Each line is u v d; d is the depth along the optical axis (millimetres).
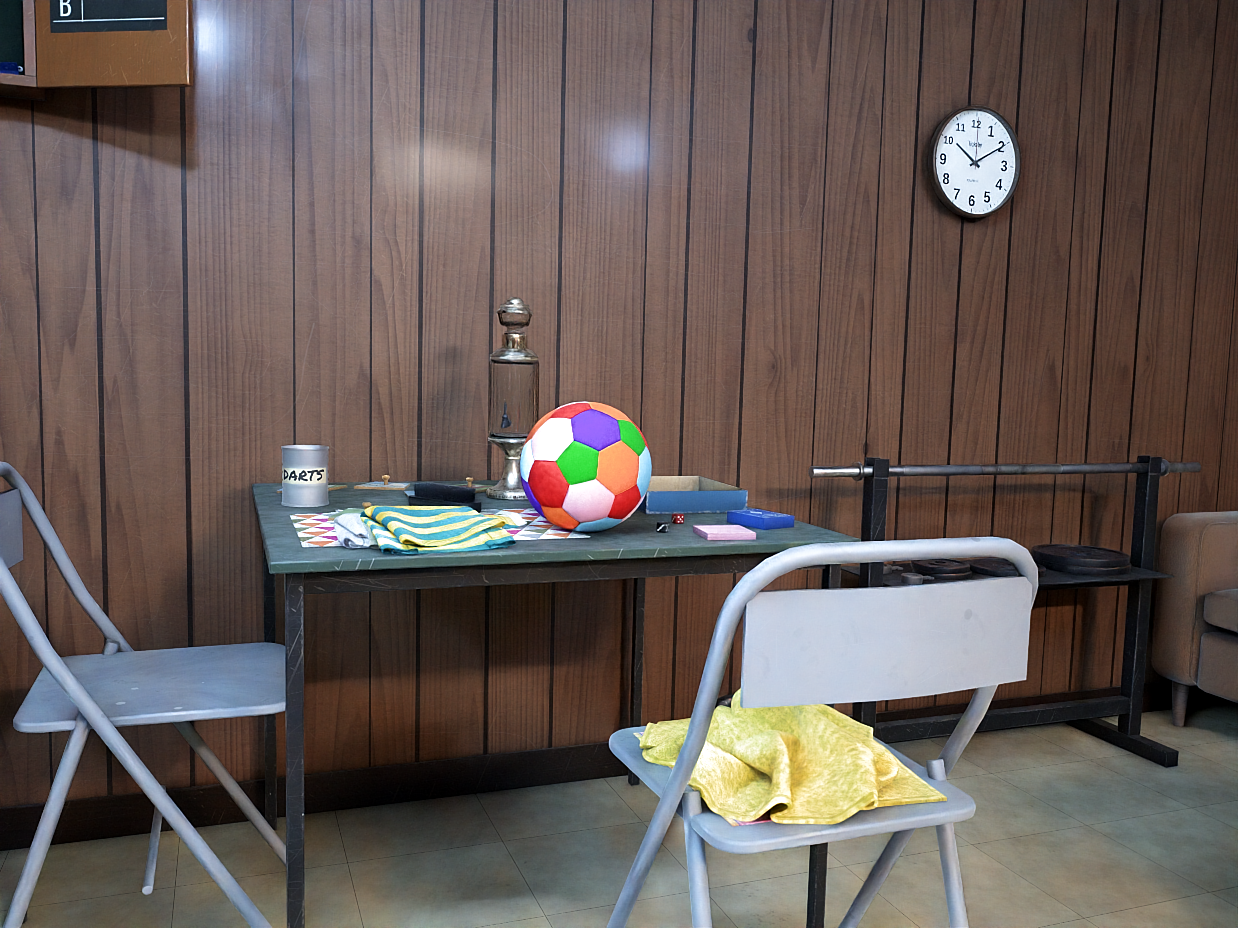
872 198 2577
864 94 2540
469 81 2205
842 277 2570
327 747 2242
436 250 2217
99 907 1835
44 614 2023
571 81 2282
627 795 2374
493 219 2252
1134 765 2641
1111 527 2958
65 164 1959
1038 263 2775
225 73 2039
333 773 2242
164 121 2010
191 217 2044
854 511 2651
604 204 2337
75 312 1990
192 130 2029
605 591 2432
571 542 1507
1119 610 3000
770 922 1844
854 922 1563
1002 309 2749
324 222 2132
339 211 2140
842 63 2510
